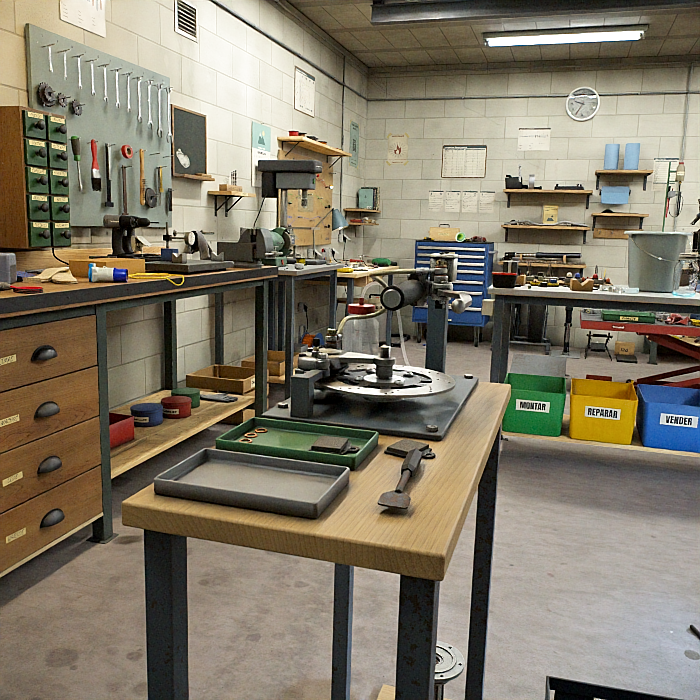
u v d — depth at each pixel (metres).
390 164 7.107
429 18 4.829
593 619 2.035
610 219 6.571
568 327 6.329
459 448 0.819
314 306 6.064
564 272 6.768
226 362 4.547
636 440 3.202
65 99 2.869
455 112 6.838
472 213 6.941
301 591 2.142
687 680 1.768
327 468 0.703
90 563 2.278
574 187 6.402
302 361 0.965
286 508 0.614
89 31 3.047
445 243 6.581
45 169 2.574
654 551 2.484
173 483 0.645
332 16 5.339
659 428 3.066
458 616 2.030
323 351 0.987
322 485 0.679
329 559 0.581
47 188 2.591
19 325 1.980
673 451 3.074
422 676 0.594
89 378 2.286
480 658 1.212
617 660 1.842
